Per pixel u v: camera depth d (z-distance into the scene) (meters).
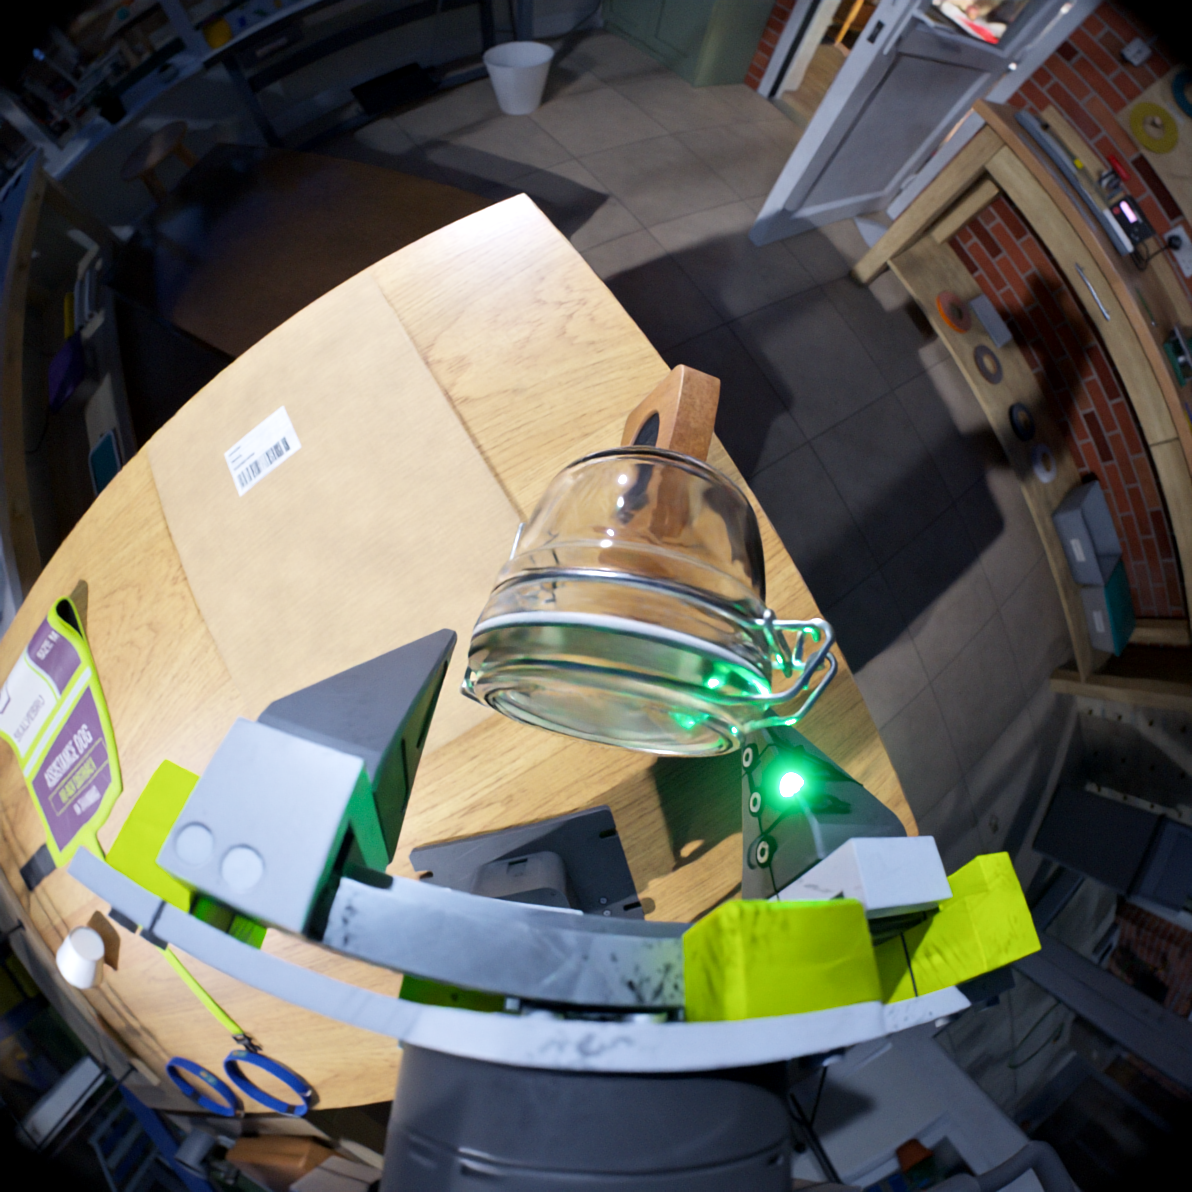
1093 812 1.187
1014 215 0.915
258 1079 0.331
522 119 1.295
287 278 0.796
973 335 1.213
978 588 1.402
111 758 0.333
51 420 0.910
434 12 0.896
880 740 0.404
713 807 0.389
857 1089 1.130
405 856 0.366
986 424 1.426
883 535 1.366
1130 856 0.905
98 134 0.551
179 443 0.348
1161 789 0.996
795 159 0.933
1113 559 1.127
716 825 0.389
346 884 0.050
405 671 0.101
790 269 1.363
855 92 0.625
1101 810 1.151
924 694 1.373
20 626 0.320
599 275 1.305
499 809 0.374
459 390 0.377
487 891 0.317
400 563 0.367
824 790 0.095
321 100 1.141
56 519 0.975
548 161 1.299
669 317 1.320
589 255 1.303
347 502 0.364
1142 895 0.765
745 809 0.112
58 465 0.919
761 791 0.107
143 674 0.344
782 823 0.095
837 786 0.097
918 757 1.369
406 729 0.086
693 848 0.387
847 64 0.560
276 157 0.788
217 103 0.828
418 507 0.369
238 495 0.354
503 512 0.375
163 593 0.348
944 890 0.063
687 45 1.149
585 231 1.304
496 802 0.374
